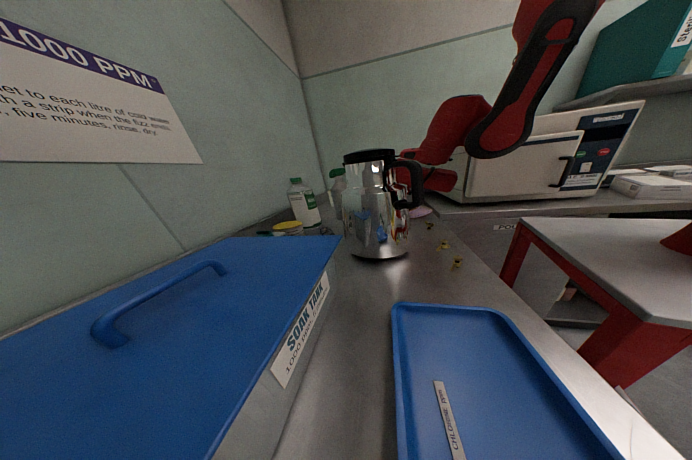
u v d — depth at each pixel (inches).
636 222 14.76
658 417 23.10
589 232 14.00
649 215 32.37
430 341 7.65
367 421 5.54
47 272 8.95
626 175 29.99
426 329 8.22
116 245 11.27
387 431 5.29
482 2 29.06
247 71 23.51
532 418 5.13
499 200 27.01
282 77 31.96
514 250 19.83
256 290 6.58
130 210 11.98
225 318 5.38
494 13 29.40
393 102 38.04
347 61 36.04
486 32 30.59
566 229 14.94
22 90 8.56
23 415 3.47
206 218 16.97
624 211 21.54
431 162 18.40
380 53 34.51
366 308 10.02
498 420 5.17
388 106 38.57
